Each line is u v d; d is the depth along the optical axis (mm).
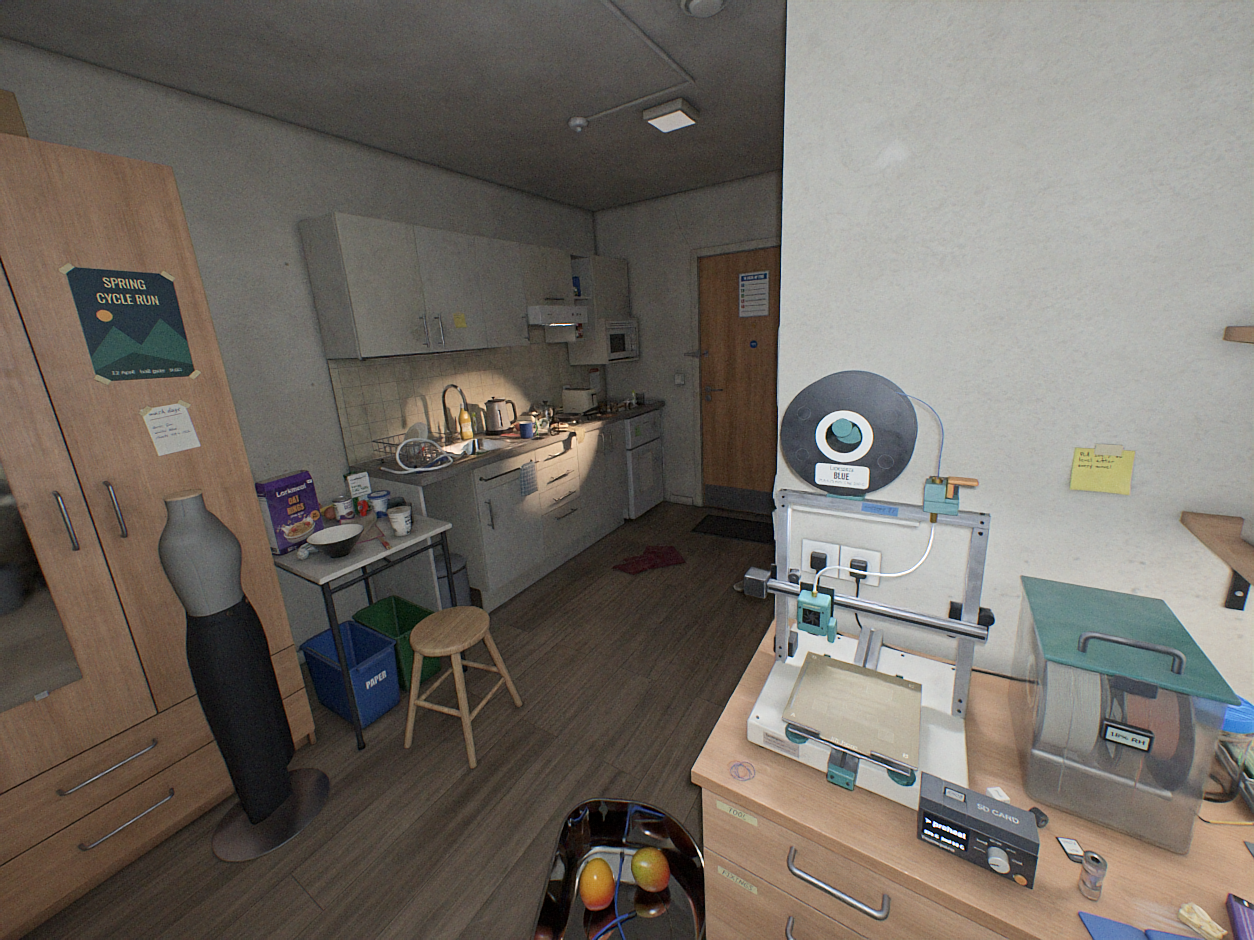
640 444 3859
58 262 1263
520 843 1495
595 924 1279
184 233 1460
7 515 1225
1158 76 731
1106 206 789
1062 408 874
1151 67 733
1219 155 718
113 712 1418
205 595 1373
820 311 1047
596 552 3430
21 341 1223
